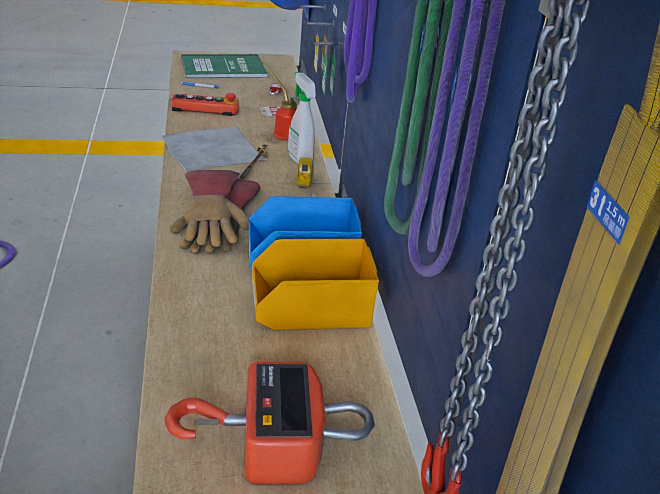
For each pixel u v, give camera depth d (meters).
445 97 1.022
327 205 1.731
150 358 1.401
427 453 1.082
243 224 1.748
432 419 1.220
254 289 1.512
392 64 1.458
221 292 1.591
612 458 0.681
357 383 1.393
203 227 1.724
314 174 2.079
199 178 1.909
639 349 0.637
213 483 1.176
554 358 0.700
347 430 1.215
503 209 0.797
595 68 0.705
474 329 0.891
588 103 0.718
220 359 1.416
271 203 1.711
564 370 0.681
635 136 0.560
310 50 2.563
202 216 1.760
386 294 1.522
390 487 1.199
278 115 2.221
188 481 1.175
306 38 2.659
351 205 1.723
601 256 0.610
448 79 1.008
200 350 1.432
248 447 1.137
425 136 1.172
